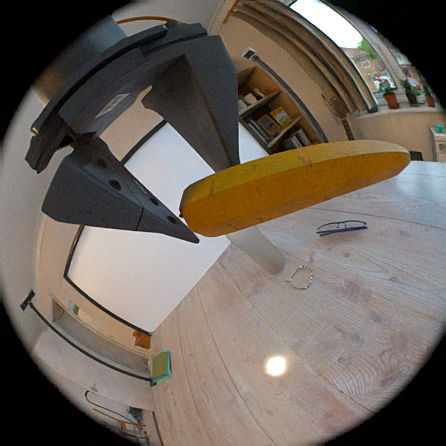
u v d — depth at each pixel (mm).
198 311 493
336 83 428
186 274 639
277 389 126
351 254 236
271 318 283
